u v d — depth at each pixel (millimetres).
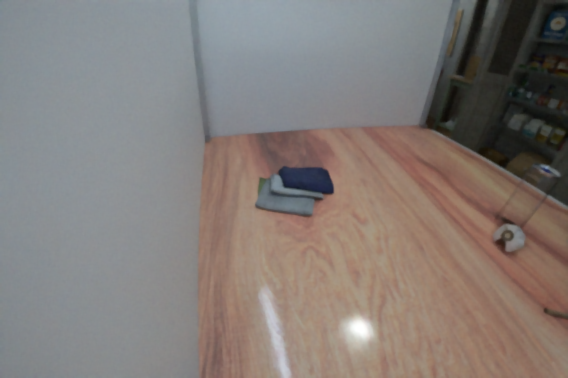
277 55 701
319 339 268
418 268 356
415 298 310
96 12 107
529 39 1680
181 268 255
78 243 85
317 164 653
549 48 1740
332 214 476
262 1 598
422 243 403
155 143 218
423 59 813
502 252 372
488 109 1926
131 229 142
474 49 2745
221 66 681
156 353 138
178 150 328
